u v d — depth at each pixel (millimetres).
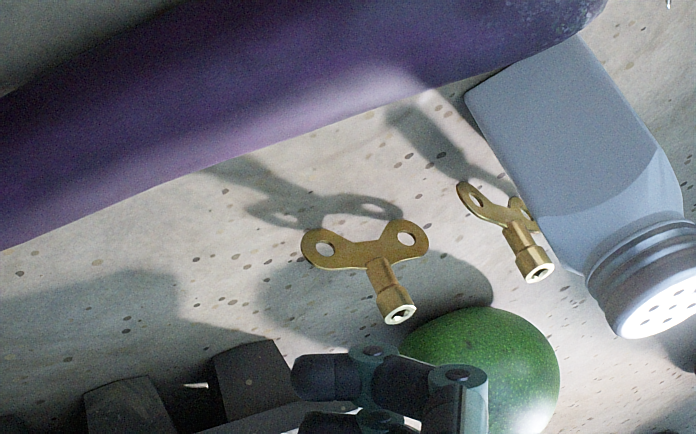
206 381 451
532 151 327
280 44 241
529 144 329
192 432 489
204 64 241
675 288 301
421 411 226
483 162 391
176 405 459
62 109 241
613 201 311
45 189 243
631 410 772
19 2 246
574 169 319
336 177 360
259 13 242
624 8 345
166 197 331
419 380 228
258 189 347
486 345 450
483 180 402
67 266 340
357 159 356
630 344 642
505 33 248
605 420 766
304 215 372
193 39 243
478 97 343
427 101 344
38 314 357
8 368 378
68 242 330
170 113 243
